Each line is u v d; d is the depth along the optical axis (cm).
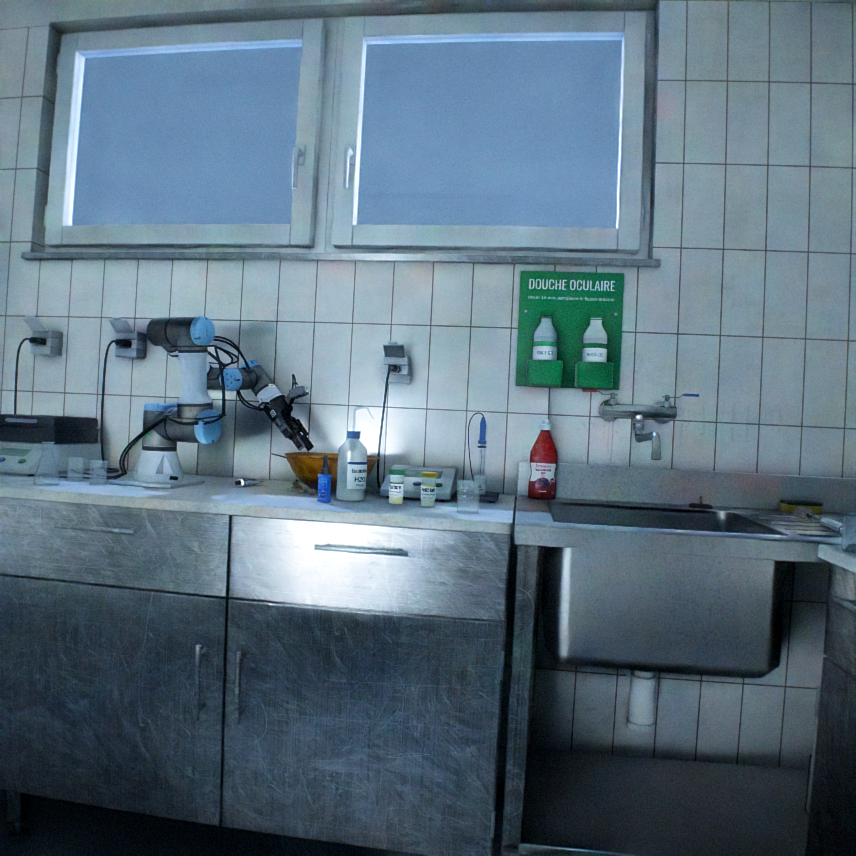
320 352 215.6
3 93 230.9
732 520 184.9
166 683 158.1
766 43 198.4
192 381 177.8
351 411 214.2
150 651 158.7
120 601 159.7
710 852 142.2
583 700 204.7
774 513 186.3
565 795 164.6
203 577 157.0
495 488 208.4
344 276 214.7
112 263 224.9
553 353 198.5
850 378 195.2
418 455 211.4
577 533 140.9
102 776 160.3
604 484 201.8
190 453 221.0
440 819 149.7
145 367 223.2
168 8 223.0
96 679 160.5
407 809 150.7
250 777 155.4
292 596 154.3
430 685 150.1
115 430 224.5
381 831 151.4
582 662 150.0
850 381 195.2
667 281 202.1
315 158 219.3
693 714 200.5
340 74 222.4
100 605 160.4
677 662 145.9
